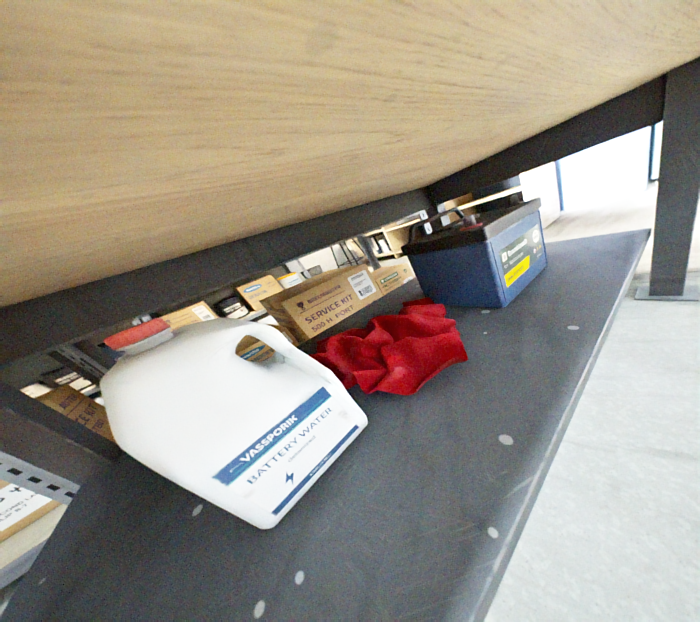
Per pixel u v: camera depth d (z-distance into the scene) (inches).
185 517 9.38
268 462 7.29
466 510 6.50
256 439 7.05
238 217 11.52
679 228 18.33
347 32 3.44
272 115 4.70
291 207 13.64
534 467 6.89
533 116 13.24
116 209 6.18
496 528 5.95
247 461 6.88
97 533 10.15
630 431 12.79
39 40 2.27
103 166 4.36
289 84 4.04
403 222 85.55
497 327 14.24
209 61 3.11
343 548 6.66
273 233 19.55
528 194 53.33
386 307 24.69
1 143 3.18
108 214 6.30
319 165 8.48
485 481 6.99
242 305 75.92
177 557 8.02
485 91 7.36
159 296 15.61
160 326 7.47
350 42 3.63
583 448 12.81
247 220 12.84
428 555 5.92
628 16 5.99
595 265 17.34
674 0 6.04
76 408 24.45
